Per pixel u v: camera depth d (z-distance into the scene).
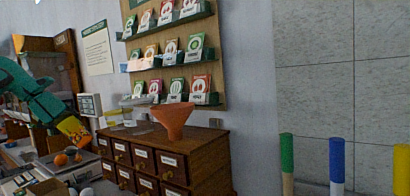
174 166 0.573
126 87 1.080
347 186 0.515
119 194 0.897
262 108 0.636
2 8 2.479
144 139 0.681
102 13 1.110
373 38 0.439
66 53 1.416
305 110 0.548
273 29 0.564
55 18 1.524
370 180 0.484
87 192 0.817
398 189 0.327
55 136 1.274
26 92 0.752
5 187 0.916
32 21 1.864
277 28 0.557
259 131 0.655
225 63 0.691
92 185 0.998
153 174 0.646
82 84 1.416
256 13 0.599
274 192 0.657
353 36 0.459
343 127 0.500
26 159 1.570
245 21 0.624
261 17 0.592
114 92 1.165
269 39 0.589
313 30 0.506
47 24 1.645
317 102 0.527
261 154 0.664
